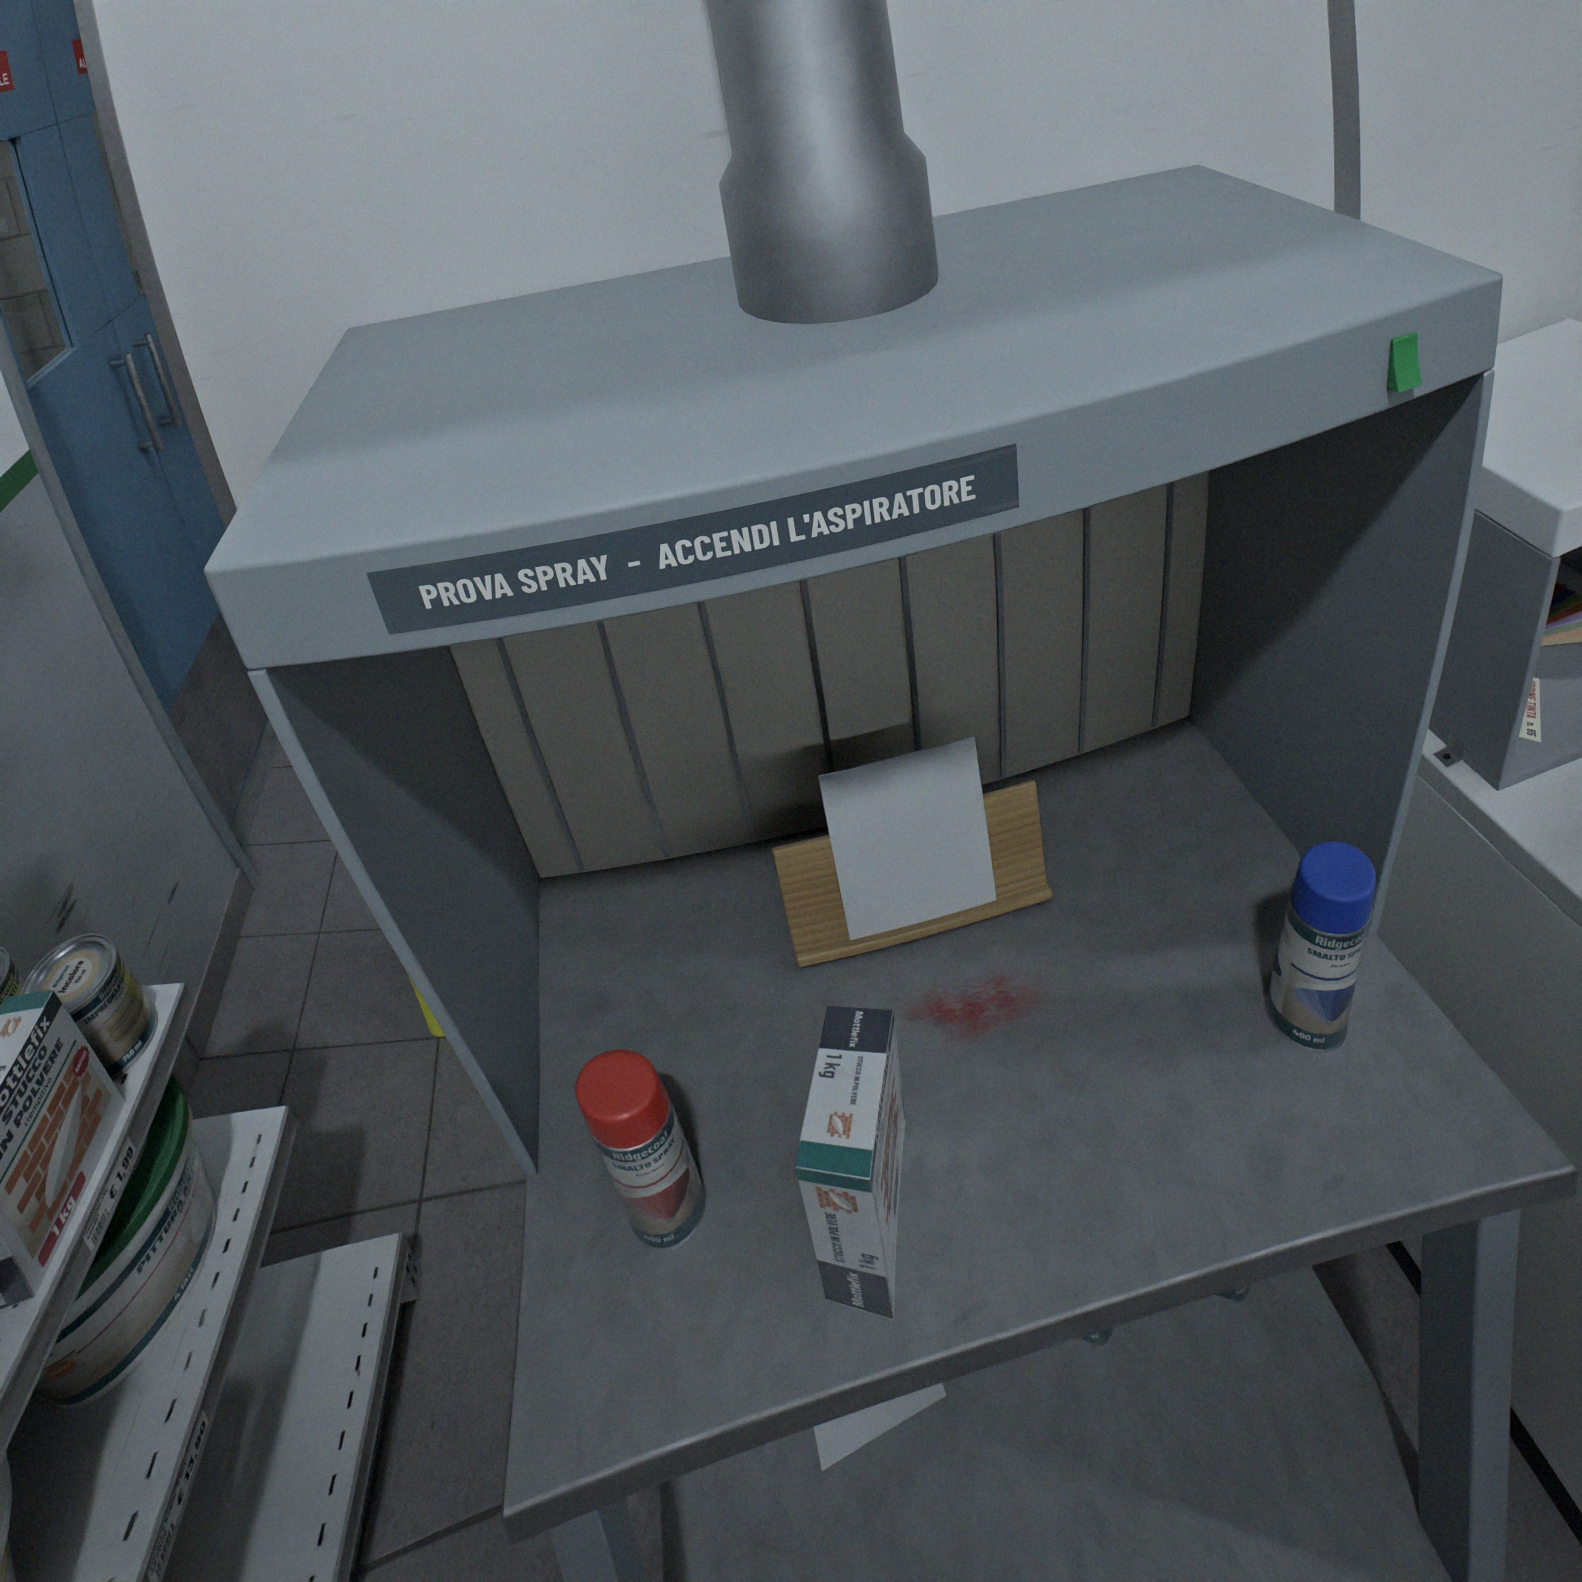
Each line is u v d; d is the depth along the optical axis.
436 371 0.720
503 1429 1.021
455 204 0.851
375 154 0.833
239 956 1.737
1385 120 0.945
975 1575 0.755
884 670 0.968
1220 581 0.962
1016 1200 0.584
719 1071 0.728
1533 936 0.733
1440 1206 0.548
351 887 1.940
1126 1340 0.849
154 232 0.823
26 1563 0.738
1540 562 0.728
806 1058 0.729
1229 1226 0.551
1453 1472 0.696
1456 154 0.969
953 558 0.944
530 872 0.964
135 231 0.819
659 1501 0.958
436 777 0.749
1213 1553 0.751
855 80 0.665
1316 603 0.784
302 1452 0.951
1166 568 0.981
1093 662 1.004
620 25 0.833
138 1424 0.785
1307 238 0.675
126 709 1.700
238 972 1.696
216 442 0.875
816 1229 0.522
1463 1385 0.657
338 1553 0.892
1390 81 0.935
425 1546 0.964
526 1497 0.499
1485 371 0.560
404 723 0.712
